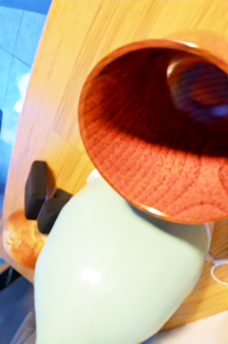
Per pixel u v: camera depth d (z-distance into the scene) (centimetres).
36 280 19.2
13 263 58.9
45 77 25.8
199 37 12.5
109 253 17.4
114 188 15.5
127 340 16.8
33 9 92.4
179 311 37.4
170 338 40.0
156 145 17.8
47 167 33.1
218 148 17.7
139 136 17.3
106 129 15.4
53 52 23.8
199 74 17.8
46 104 27.7
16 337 74.2
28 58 108.4
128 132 16.7
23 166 35.5
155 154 17.3
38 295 18.1
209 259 26.2
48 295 17.3
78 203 21.2
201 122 19.3
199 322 36.5
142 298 16.6
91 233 18.5
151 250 17.9
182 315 37.7
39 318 17.2
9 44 108.9
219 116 18.6
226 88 17.4
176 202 15.2
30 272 56.5
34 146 32.2
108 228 18.5
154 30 18.7
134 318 16.3
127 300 16.3
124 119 16.4
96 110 14.4
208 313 34.4
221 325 31.0
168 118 19.5
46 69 25.2
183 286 18.8
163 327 42.8
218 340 28.9
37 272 19.4
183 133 19.4
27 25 99.3
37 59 25.1
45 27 22.6
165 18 17.7
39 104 28.1
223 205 13.2
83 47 22.2
